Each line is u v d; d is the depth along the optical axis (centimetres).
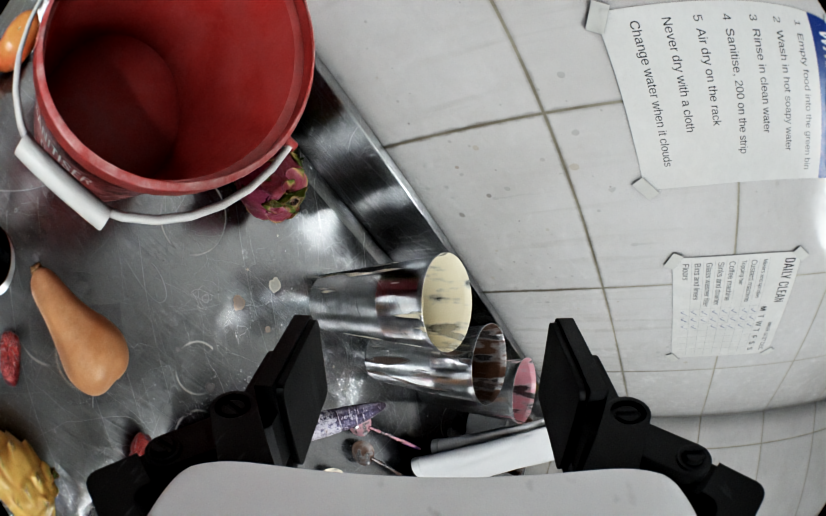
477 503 6.1
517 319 73.5
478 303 69.8
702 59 27.8
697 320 56.9
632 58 31.1
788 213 35.0
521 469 83.8
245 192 27.7
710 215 41.2
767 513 55.9
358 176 53.8
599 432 8.4
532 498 6.1
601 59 32.7
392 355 57.7
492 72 37.9
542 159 44.6
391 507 6.1
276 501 6.0
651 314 60.0
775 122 27.9
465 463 63.4
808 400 64.8
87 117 29.3
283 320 49.6
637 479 6.2
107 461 28.8
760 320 51.0
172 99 37.4
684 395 79.3
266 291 47.8
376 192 55.3
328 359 55.1
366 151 49.7
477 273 66.0
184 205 39.5
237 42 32.6
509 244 58.0
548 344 13.1
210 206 25.6
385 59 40.2
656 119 35.0
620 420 8.8
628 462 7.4
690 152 36.1
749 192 36.1
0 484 11.6
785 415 69.7
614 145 39.6
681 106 32.6
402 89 42.8
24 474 15.8
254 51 32.3
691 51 27.7
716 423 82.6
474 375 59.3
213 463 6.8
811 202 31.8
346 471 55.7
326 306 50.8
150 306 35.7
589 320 66.8
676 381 75.1
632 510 5.5
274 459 9.9
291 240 51.4
